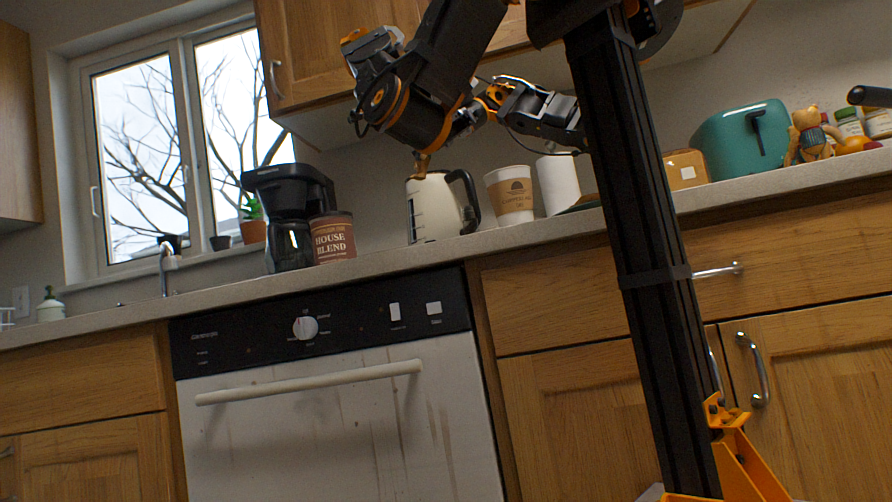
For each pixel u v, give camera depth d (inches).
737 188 29.56
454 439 32.71
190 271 65.14
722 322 29.90
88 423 38.78
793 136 36.23
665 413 21.02
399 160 60.58
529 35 23.28
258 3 51.42
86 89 75.99
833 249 28.97
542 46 23.32
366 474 33.70
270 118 50.74
